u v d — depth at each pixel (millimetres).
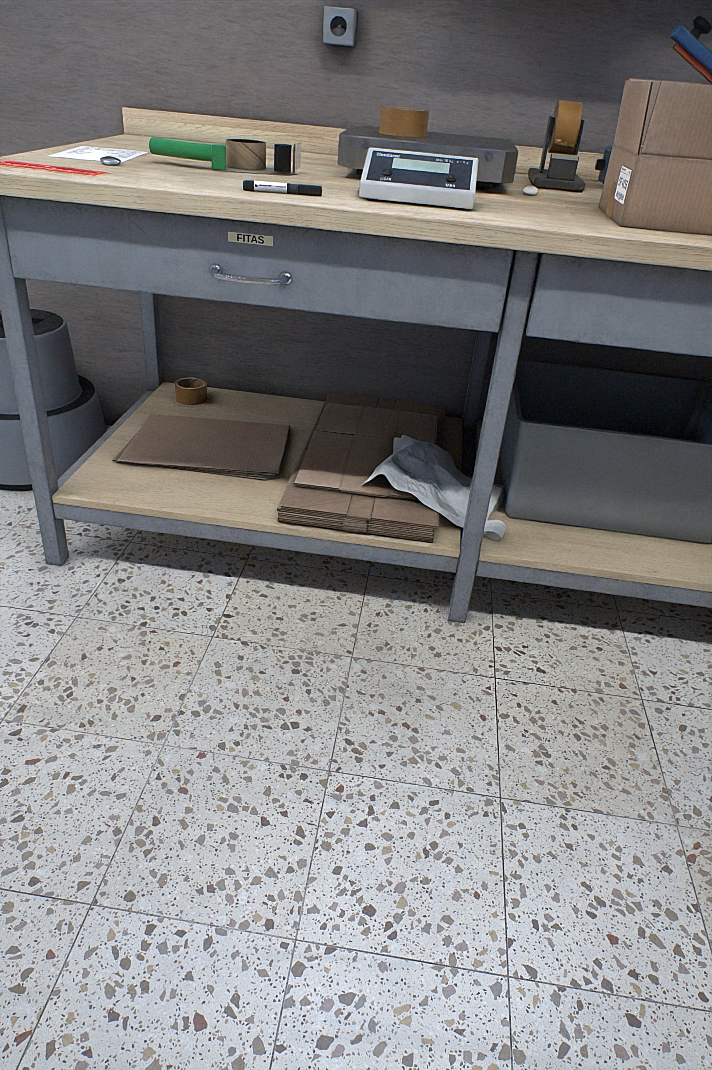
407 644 1603
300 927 1065
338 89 1822
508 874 1160
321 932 1061
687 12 1658
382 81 1802
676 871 1188
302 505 1610
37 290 2190
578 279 1254
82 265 1350
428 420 2030
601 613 1750
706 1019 1001
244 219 1243
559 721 1445
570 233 1191
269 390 2263
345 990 997
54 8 1810
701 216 1252
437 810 1250
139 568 1760
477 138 1648
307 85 1826
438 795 1276
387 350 2150
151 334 2139
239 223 1277
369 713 1425
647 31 1685
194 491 1709
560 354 2092
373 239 1262
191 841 1166
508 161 1462
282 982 1000
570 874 1169
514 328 1320
